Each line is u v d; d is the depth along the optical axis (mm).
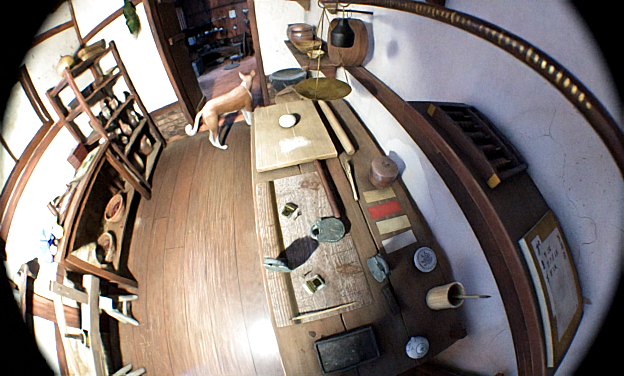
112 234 1048
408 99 564
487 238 337
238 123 2164
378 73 685
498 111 259
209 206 1486
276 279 496
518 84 185
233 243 1302
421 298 445
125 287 981
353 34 291
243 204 1497
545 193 180
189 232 1340
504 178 180
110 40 729
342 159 759
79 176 676
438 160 488
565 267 94
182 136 2073
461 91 343
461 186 415
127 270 1076
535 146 190
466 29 82
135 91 1339
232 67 3539
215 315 987
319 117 873
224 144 1942
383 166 609
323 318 434
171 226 1364
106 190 1215
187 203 1503
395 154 746
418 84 489
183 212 1448
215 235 1335
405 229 578
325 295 470
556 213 154
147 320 866
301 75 1587
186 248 1259
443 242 534
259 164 703
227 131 2081
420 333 384
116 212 1074
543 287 96
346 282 489
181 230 1347
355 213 619
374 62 682
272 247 553
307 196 657
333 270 511
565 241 117
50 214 454
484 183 205
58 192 570
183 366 717
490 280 329
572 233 112
